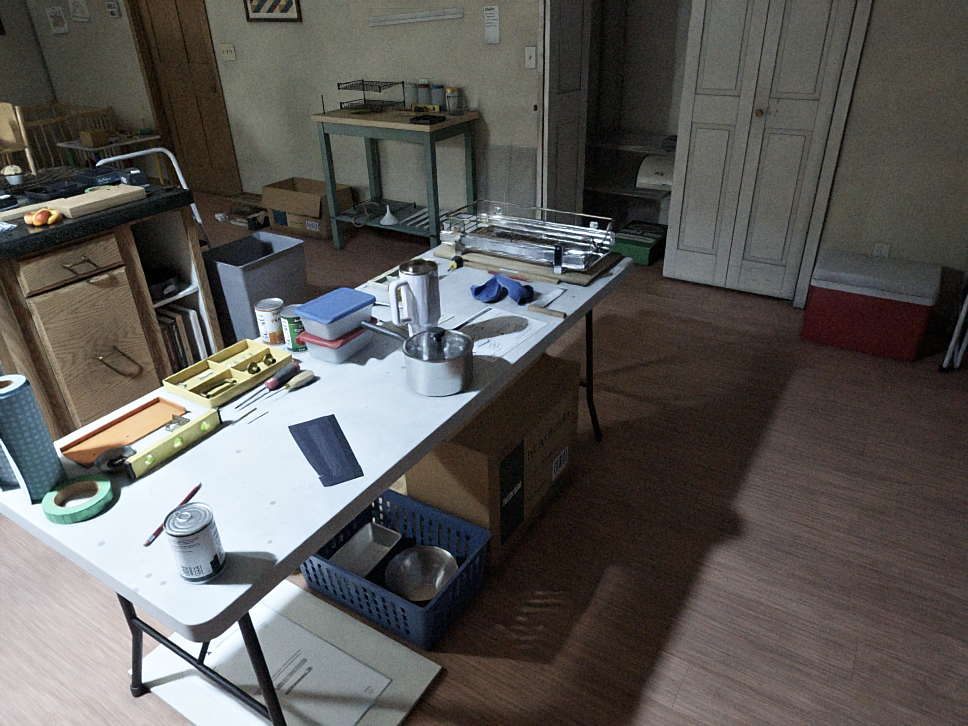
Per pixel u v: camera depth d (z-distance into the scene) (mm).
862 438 2646
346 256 4613
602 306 3790
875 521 2243
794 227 3592
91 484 1320
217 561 1115
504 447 1936
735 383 3031
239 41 5096
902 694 1702
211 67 5466
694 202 3821
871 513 2277
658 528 2241
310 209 4824
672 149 4077
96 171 2766
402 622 1828
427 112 4232
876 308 3126
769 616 1920
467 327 1920
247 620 1262
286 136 5257
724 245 3832
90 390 2538
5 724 1695
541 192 3935
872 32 3033
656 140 4317
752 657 1806
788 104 3362
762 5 3242
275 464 1386
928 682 1729
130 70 5929
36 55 6499
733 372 3116
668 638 1865
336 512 1254
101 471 1381
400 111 4340
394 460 1387
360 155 4939
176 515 1095
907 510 2285
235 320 3057
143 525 1237
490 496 1936
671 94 4348
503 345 1817
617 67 4457
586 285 2159
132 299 2593
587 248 2414
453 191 4632
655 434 2706
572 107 3841
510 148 4210
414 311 1734
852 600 1962
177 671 1796
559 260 2175
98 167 2834
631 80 4445
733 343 3364
